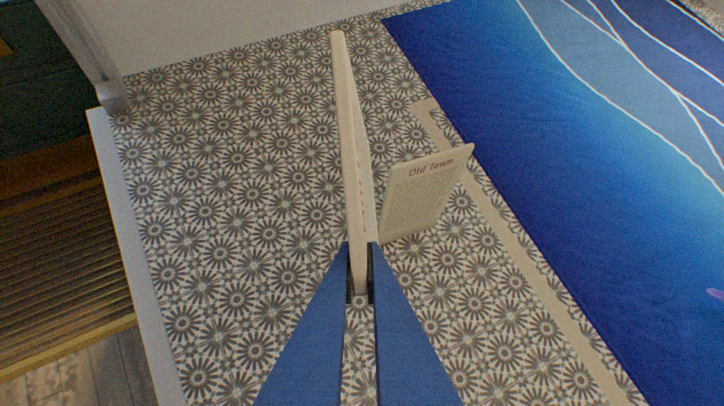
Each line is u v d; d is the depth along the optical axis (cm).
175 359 52.3
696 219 68.5
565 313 59.2
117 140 67.0
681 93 82.6
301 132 70.7
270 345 54.0
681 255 65.1
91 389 127.5
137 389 128.5
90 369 130.1
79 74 128.5
